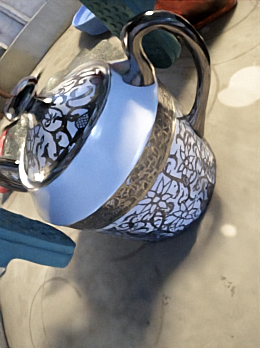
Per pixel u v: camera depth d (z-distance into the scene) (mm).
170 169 97
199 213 126
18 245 75
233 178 123
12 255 74
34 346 175
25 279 219
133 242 151
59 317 168
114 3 75
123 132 84
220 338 93
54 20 471
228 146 131
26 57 501
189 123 111
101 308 146
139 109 86
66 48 417
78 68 118
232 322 93
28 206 266
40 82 432
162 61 102
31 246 79
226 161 129
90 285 161
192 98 162
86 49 314
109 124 84
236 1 166
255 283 94
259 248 100
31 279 212
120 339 127
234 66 146
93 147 84
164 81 189
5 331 215
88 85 93
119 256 154
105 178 85
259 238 102
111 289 148
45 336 171
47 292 189
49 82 320
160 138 89
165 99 95
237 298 97
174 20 69
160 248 137
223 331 93
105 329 137
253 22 146
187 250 125
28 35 470
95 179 85
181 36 74
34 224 91
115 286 147
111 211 93
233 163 126
